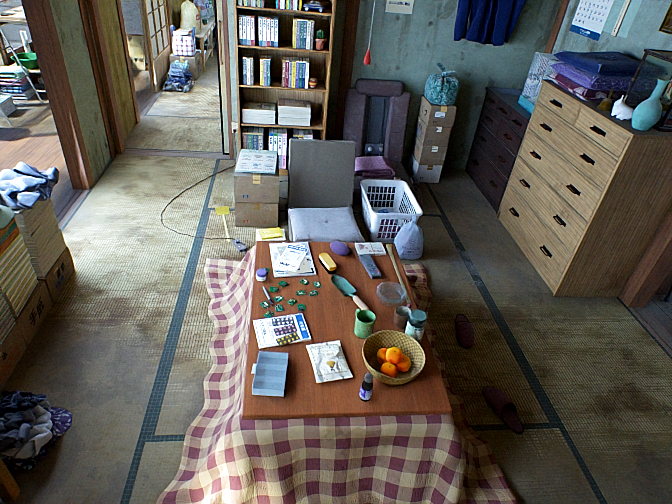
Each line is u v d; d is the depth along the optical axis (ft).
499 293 9.183
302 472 5.366
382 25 11.500
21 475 5.478
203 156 13.165
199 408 6.436
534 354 7.879
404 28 11.589
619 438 6.645
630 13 9.302
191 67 18.853
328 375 5.472
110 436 5.980
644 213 8.202
